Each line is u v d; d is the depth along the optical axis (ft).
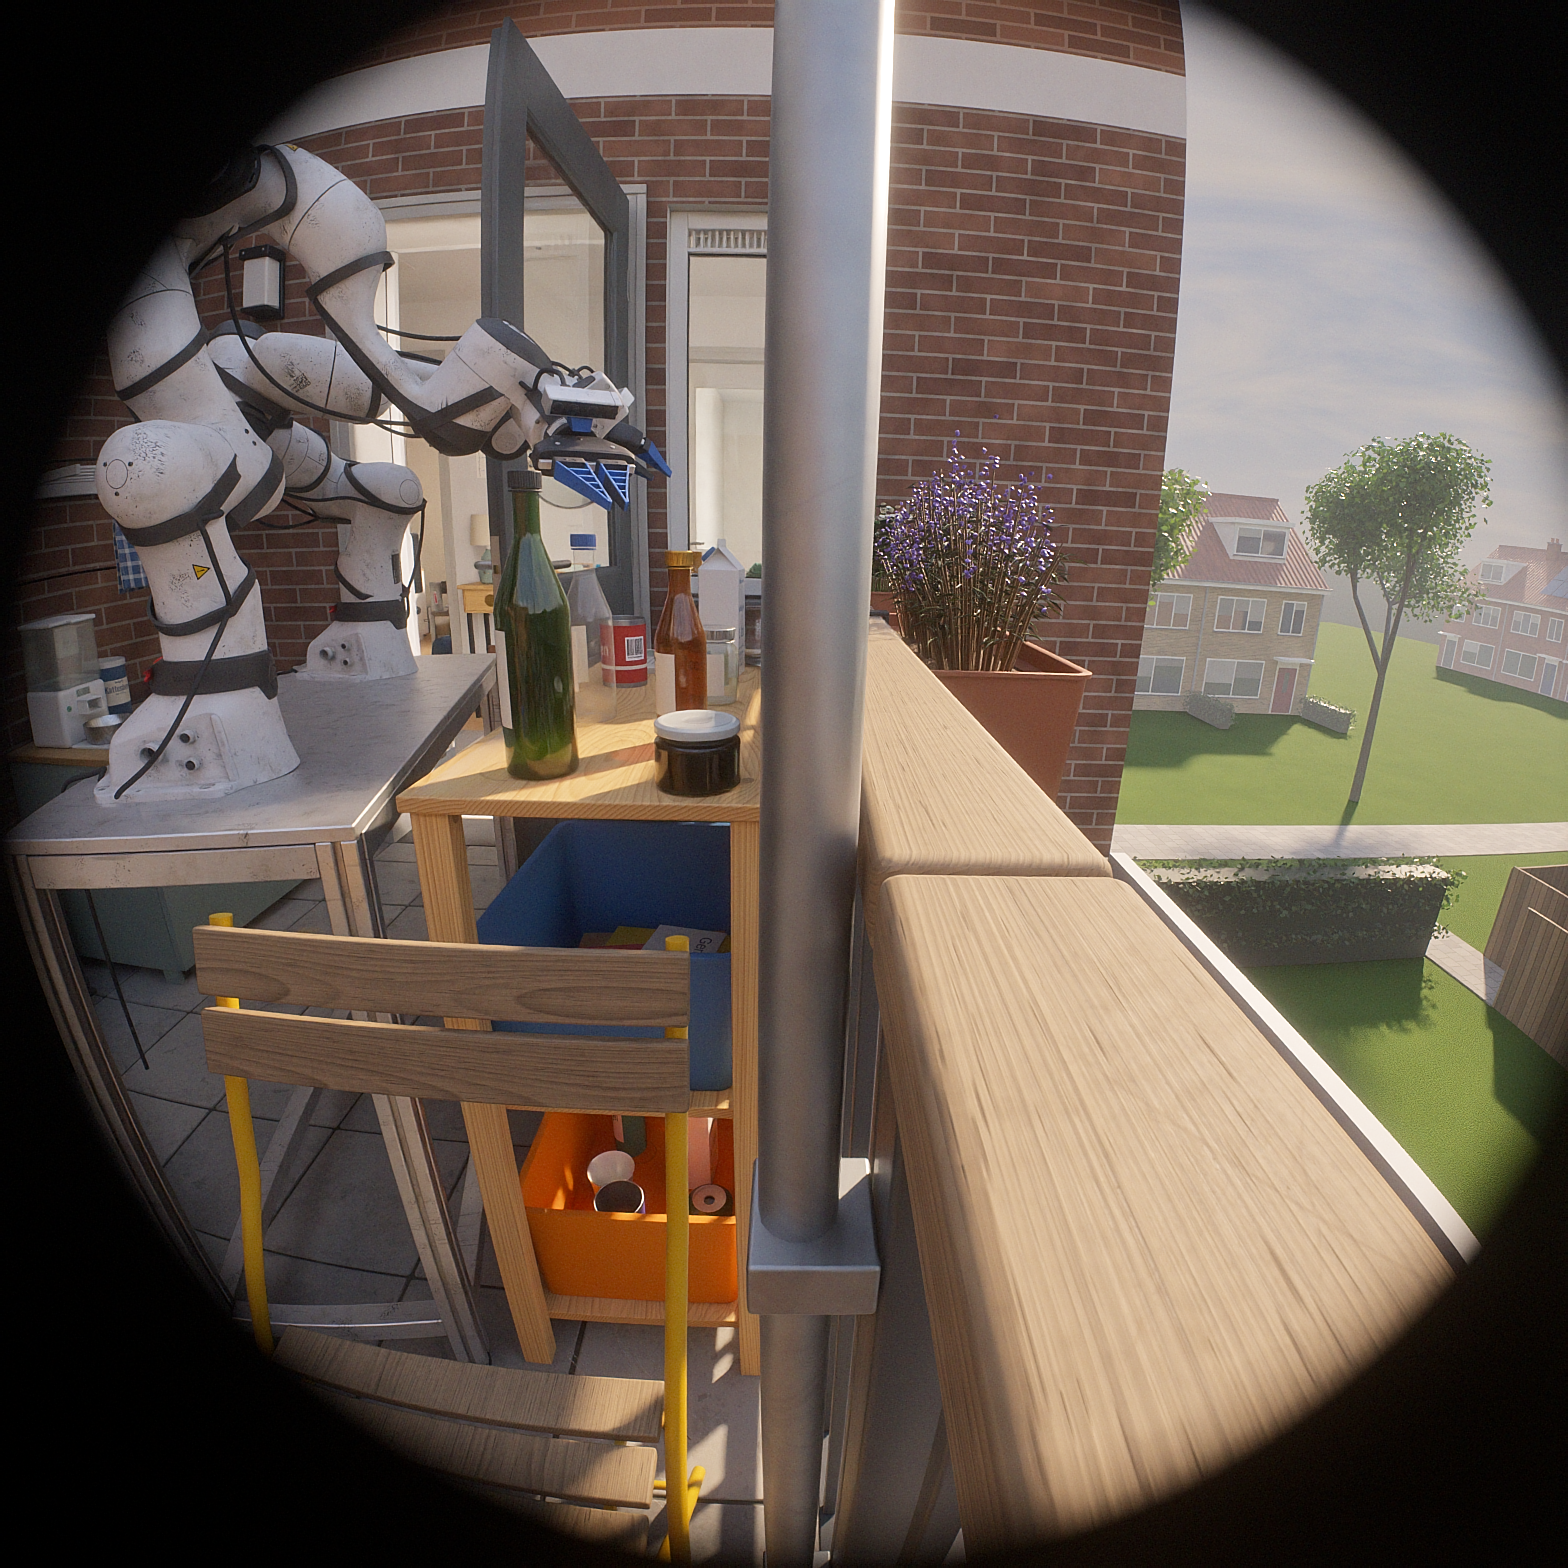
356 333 2.537
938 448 7.416
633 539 7.560
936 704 1.138
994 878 0.559
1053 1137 0.311
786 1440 0.861
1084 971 0.439
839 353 0.506
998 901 0.523
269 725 2.487
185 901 5.448
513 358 2.733
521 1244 2.762
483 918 2.707
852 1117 1.620
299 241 2.279
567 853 3.636
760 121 6.473
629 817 2.214
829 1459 2.045
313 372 2.920
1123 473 7.527
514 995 1.697
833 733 0.588
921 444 7.400
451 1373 1.705
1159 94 6.420
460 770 2.431
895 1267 0.731
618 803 2.203
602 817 2.213
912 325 7.071
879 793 0.735
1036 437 7.407
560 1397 1.689
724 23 6.168
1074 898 0.531
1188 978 0.432
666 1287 1.742
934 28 6.228
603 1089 1.715
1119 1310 0.230
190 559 2.138
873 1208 0.792
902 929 0.487
